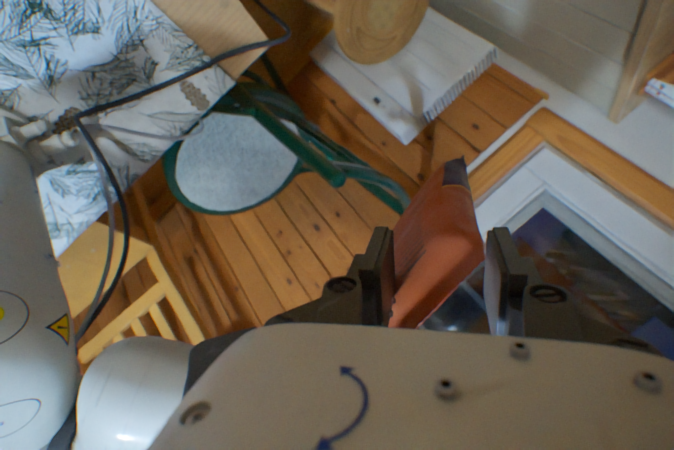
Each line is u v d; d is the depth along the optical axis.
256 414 0.063
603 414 0.057
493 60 0.990
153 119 0.485
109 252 0.424
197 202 1.006
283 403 0.064
